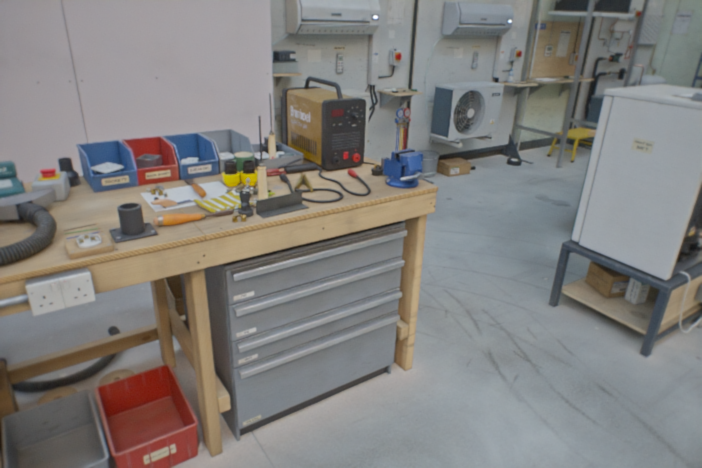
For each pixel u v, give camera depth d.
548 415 2.202
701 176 2.261
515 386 2.367
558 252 3.736
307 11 3.924
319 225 1.766
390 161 2.031
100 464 1.708
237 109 3.344
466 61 5.329
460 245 3.789
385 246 2.061
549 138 6.767
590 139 6.764
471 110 5.076
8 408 1.898
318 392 2.149
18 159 2.750
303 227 1.730
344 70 4.539
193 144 2.198
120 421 2.080
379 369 2.388
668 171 2.357
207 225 1.596
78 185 1.897
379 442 2.032
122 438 1.999
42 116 2.741
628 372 2.490
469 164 5.448
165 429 2.049
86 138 2.901
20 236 1.475
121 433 2.022
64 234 1.498
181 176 1.987
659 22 6.981
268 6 3.216
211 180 2.006
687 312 2.800
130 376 2.089
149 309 2.855
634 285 2.841
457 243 3.820
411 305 2.282
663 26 7.121
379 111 4.922
